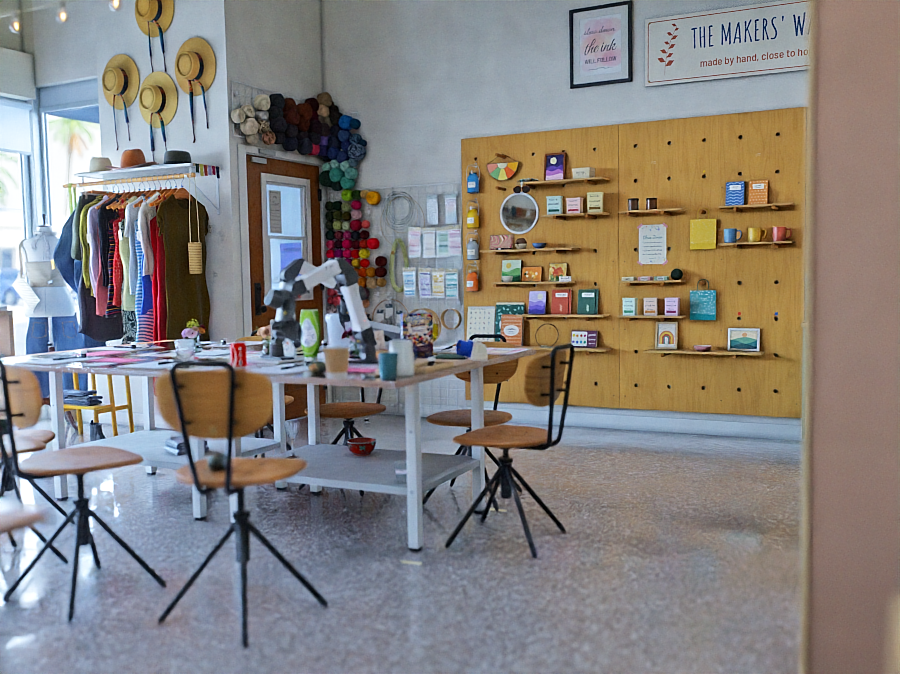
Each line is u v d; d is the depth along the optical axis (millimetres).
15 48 7118
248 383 2724
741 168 5824
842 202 1985
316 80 7222
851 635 2044
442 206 6896
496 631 2835
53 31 7001
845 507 2029
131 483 4970
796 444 5716
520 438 3664
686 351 5928
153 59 6554
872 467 1998
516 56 6530
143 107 6484
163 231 5964
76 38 6893
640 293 6188
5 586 3335
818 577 2067
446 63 6790
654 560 3497
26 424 2991
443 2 6763
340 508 4359
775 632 2788
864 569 2021
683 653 2648
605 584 3240
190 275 6200
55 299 6678
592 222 6306
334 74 7251
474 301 6770
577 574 3352
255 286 6574
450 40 6760
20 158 7203
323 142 7131
